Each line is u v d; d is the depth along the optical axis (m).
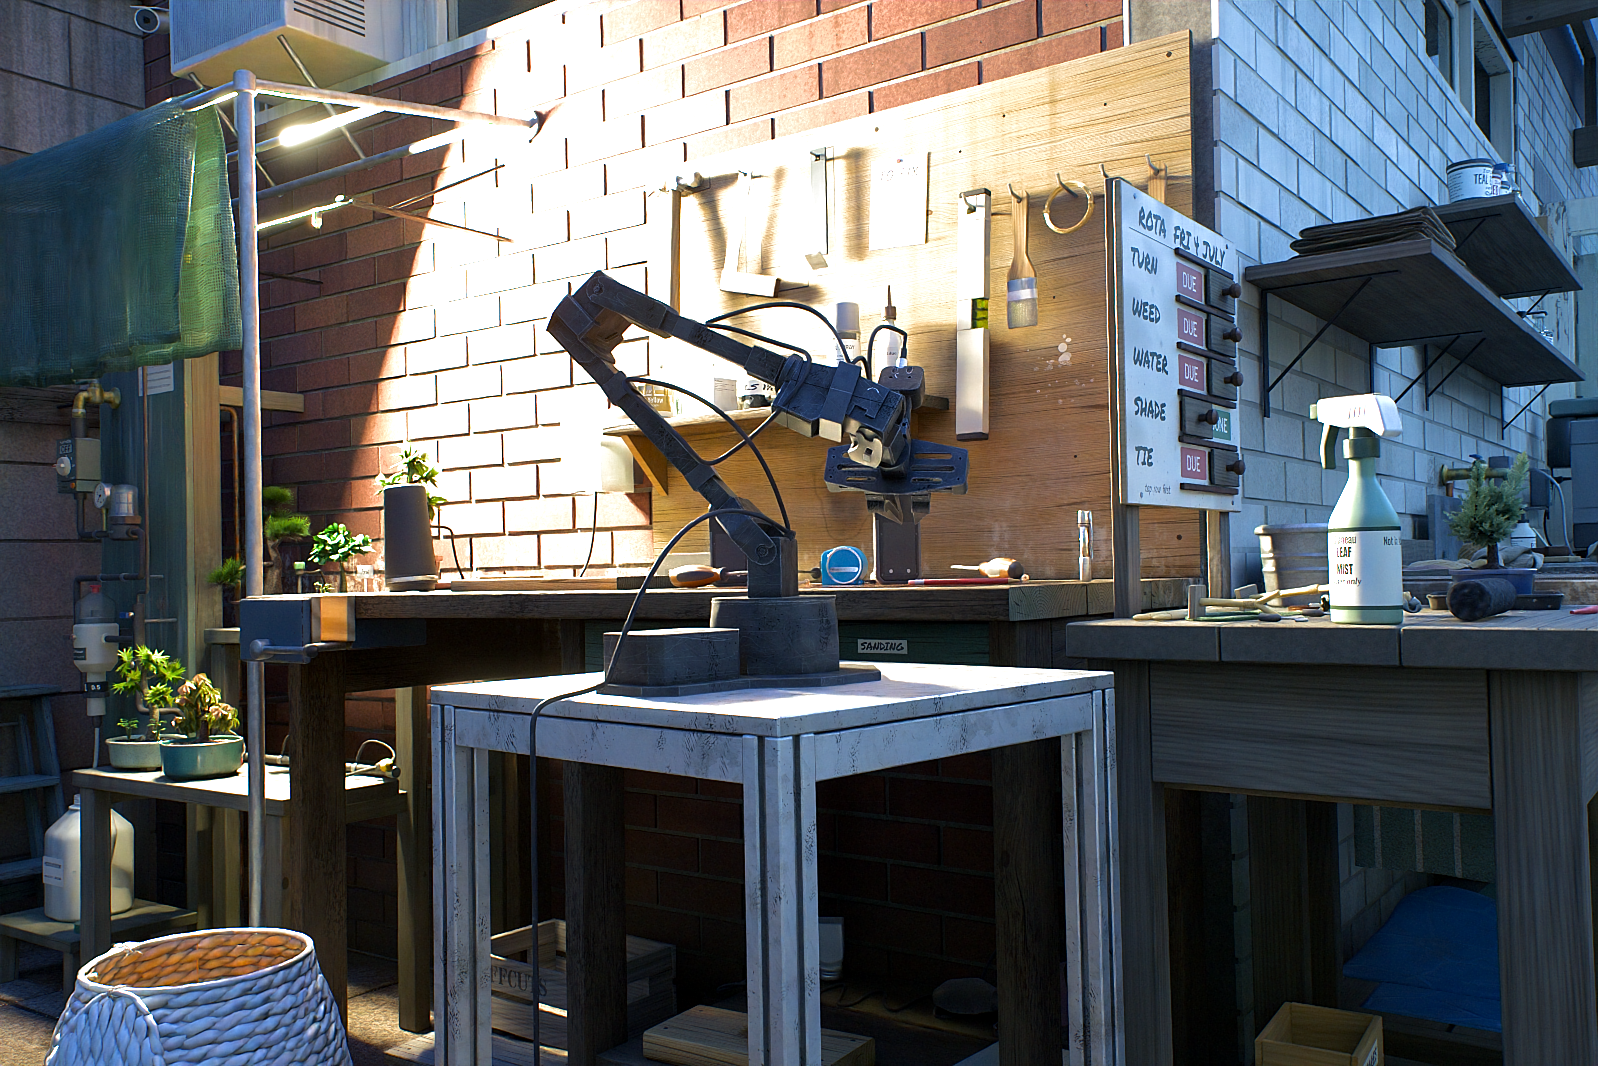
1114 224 1.519
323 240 3.271
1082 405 2.049
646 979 2.400
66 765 3.525
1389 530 1.268
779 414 1.302
